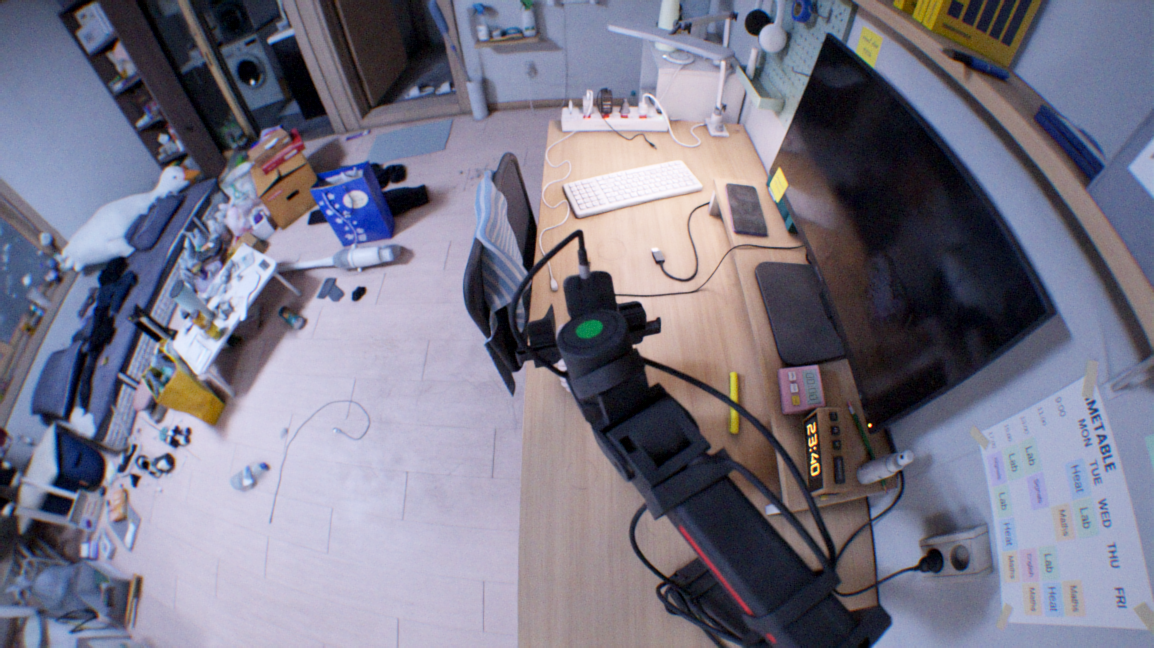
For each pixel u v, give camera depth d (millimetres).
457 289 1765
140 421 1332
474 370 1557
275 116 2961
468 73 2319
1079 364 218
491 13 1975
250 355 1582
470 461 1366
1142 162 76
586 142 1144
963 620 300
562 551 590
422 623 1043
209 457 1289
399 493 1292
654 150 1122
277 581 1051
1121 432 155
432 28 3296
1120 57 116
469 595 1111
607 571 572
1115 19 106
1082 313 216
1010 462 303
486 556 1188
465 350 1604
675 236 939
